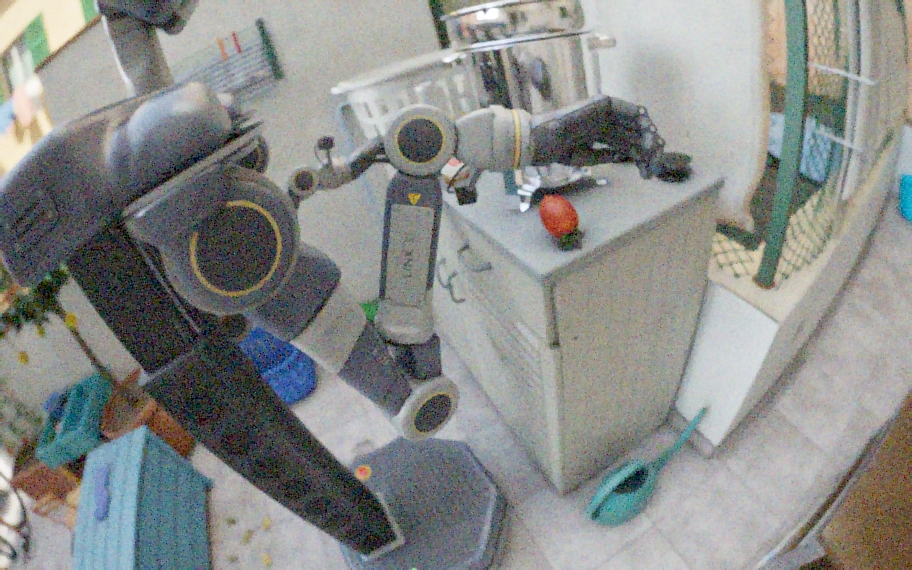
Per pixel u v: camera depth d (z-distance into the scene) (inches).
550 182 26.81
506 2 16.72
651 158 13.49
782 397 42.31
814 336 47.22
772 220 25.09
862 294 48.15
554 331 24.99
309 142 60.39
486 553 32.12
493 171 13.88
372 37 55.49
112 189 6.50
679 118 28.86
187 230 7.64
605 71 34.96
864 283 49.68
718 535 32.18
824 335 46.38
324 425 61.22
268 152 22.75
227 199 8.26
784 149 21.13
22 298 37.79
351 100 39.89
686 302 31.23
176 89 7.05
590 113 12.70
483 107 23.24
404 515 36.87
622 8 27.88
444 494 38.14
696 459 41.16
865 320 43.94
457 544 33.21
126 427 49.58
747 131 23.36
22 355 31.51
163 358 15.65
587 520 39.87
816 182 53.48
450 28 20.52
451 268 42.20
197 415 17.36
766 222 48.34
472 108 38.18
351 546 30.75
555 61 19.29
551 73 19.72
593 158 15.10
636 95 32.56
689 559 31.42
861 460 24.72
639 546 35.10
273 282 10.03
